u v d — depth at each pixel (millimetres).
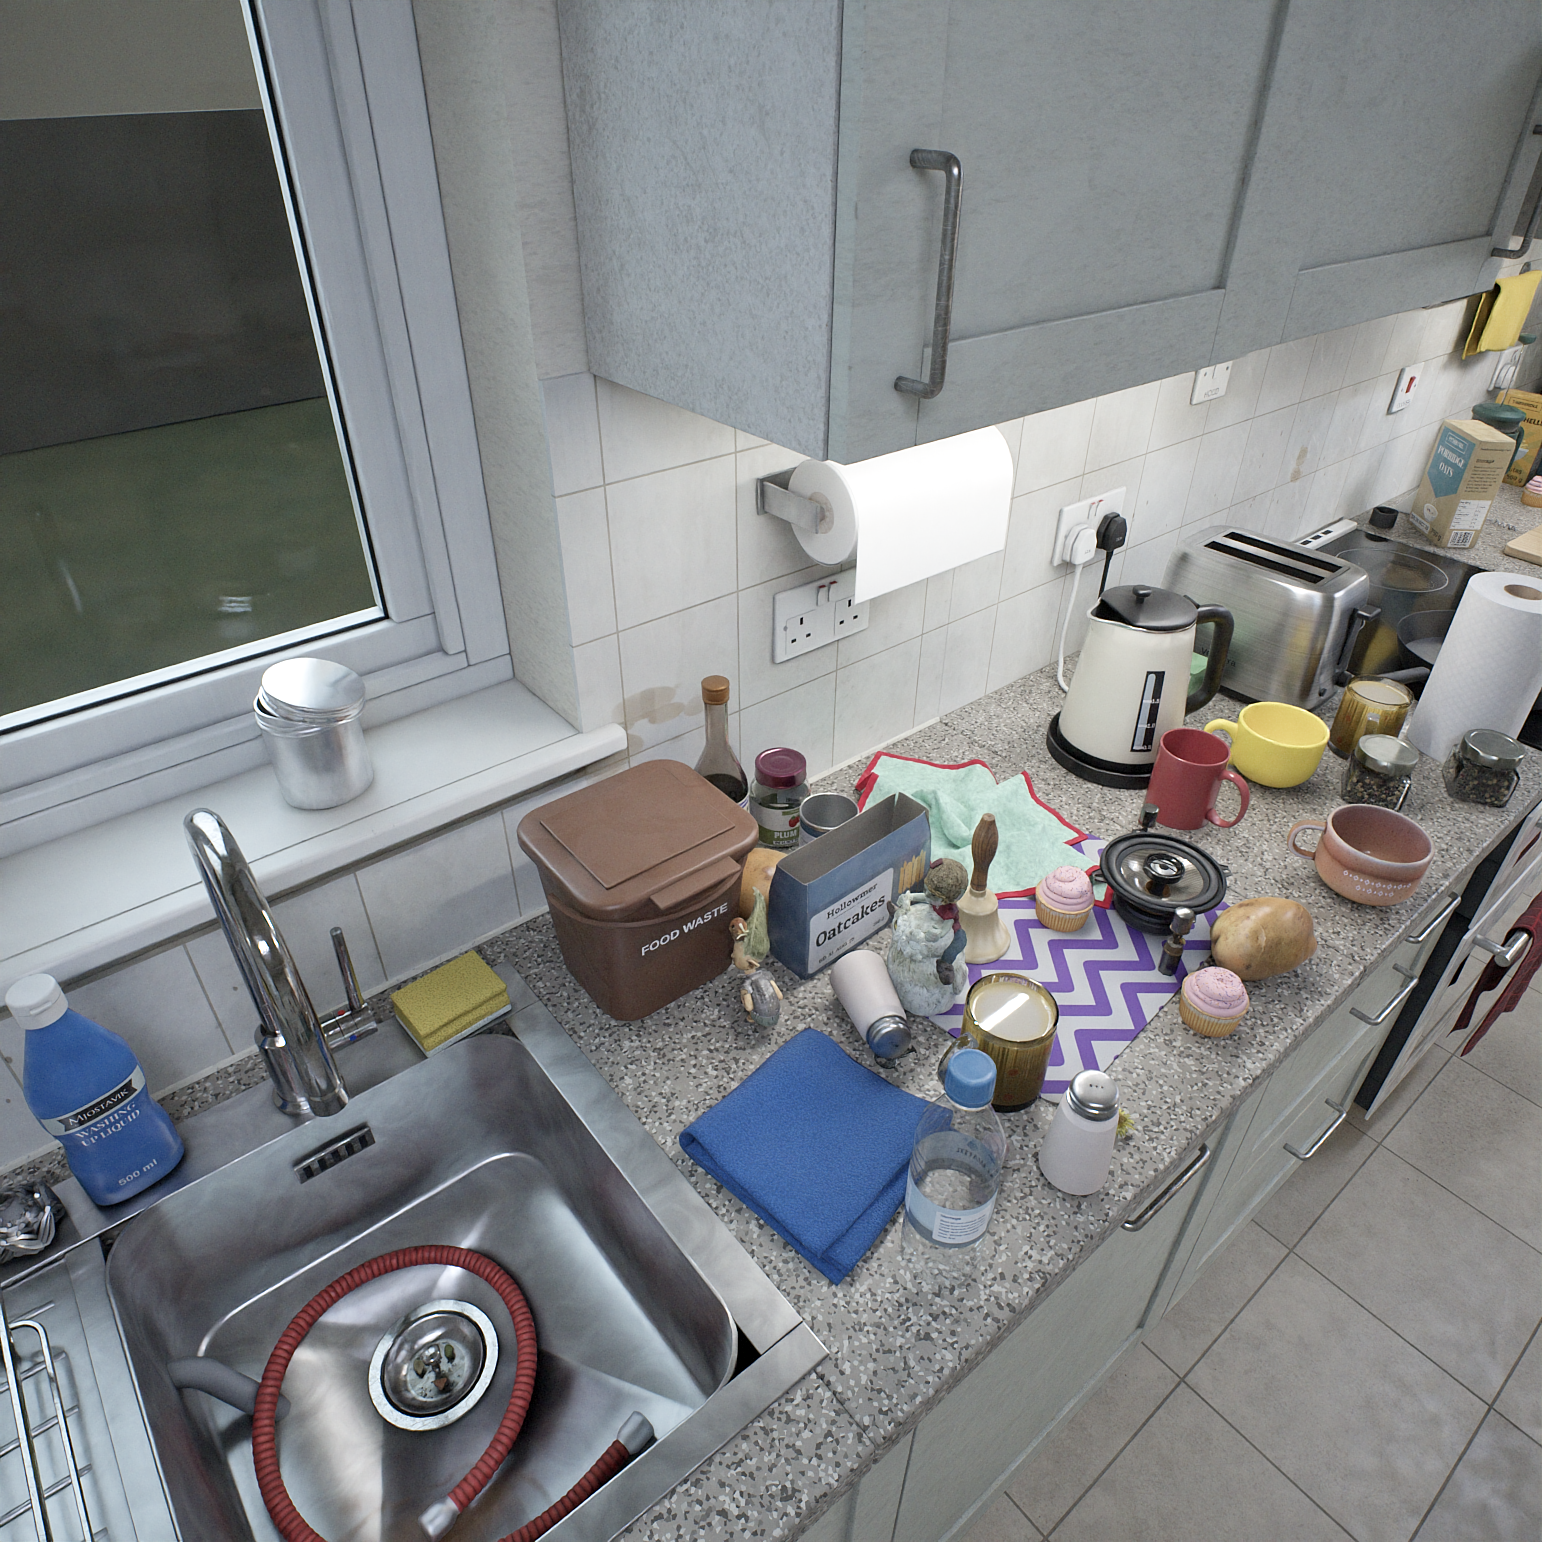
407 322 894
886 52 539
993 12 579
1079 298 741
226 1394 814
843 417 643
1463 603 1287
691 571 1033
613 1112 895
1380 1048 1725
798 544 1111
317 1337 895
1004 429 1245
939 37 556
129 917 814
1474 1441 1468
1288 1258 1706
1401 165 969
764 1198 811
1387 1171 1841
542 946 1067
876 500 975
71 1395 701
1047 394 757
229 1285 901
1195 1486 1426
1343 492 1996
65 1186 829
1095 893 1130
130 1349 726
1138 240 755
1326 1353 1576
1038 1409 1254
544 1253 963
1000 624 1431
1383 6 834
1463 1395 1521
